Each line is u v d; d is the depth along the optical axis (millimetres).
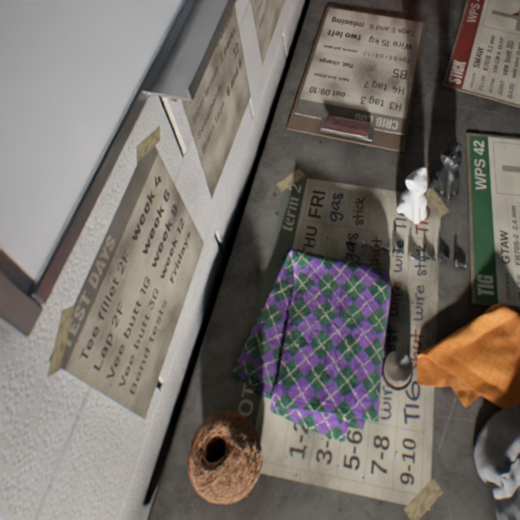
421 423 730
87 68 449
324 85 1090
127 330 594
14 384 425
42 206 414
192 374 826
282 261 873
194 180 739
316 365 748
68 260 475
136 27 517
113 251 544
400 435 723
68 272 477
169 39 577
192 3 623
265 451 716
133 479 662
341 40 1165
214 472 638
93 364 532
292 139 1018
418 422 731
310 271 828
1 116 361
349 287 811
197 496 689
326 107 1056
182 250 719
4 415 418
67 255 444
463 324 807
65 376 492
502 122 1028
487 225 899
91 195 468
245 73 891
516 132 1013
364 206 929
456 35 1168
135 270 595
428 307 823
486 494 682
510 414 727
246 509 680
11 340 415
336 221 913
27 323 405
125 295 580
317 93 1078
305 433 727
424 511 673
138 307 613
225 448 693
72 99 434
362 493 686
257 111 999
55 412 484
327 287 813
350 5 1238
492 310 796
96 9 451
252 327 808
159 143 621
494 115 1039
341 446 717
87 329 514
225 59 791
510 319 793
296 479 696
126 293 581
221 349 795
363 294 803
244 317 822
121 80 502
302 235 899
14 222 386
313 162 986
